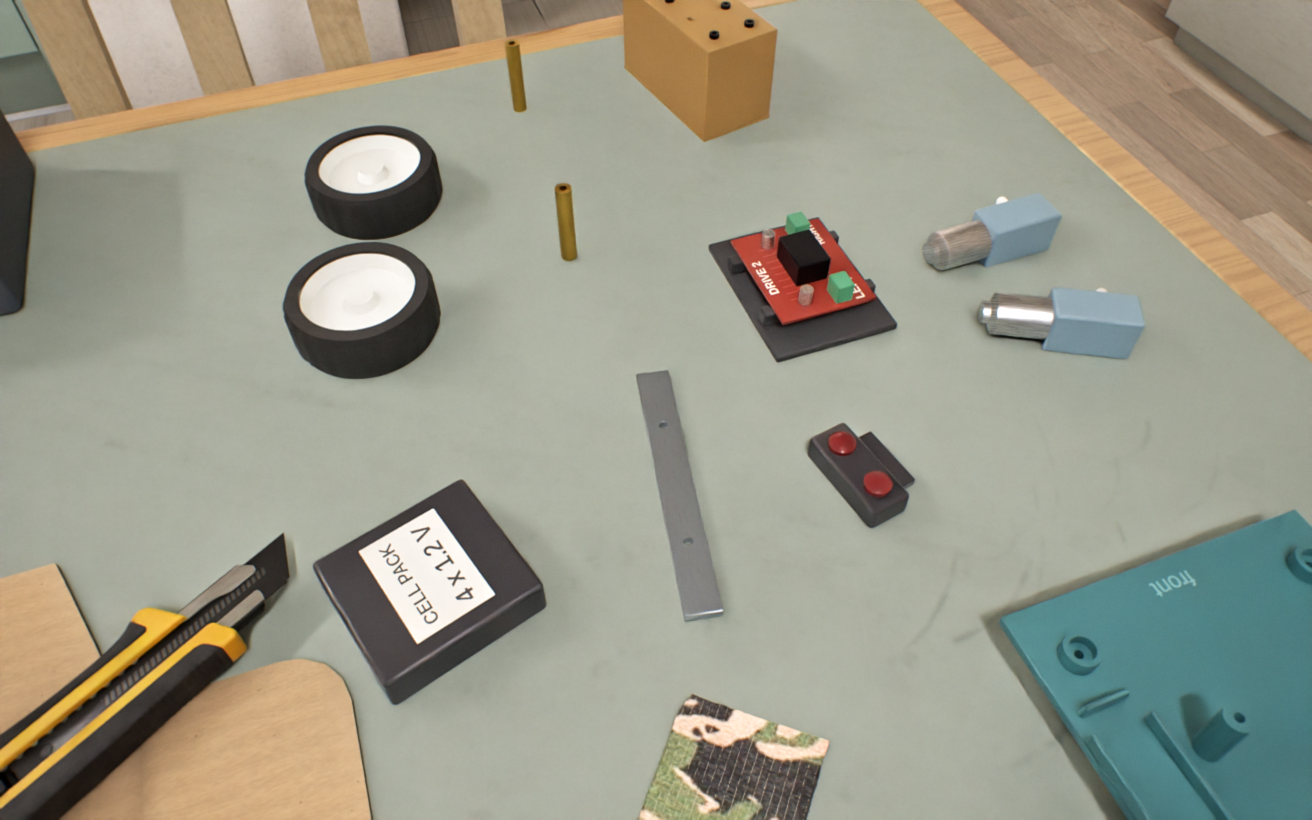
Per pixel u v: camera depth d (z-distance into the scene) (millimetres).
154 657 321
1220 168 1717
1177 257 465
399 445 396
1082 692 304
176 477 386
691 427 400
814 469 386
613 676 330
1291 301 445
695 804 302
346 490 381
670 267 464
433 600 330
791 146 526
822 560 359
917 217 486
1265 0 1724
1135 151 1751
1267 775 286
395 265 438
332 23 725
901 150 523
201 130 541
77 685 311
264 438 399
